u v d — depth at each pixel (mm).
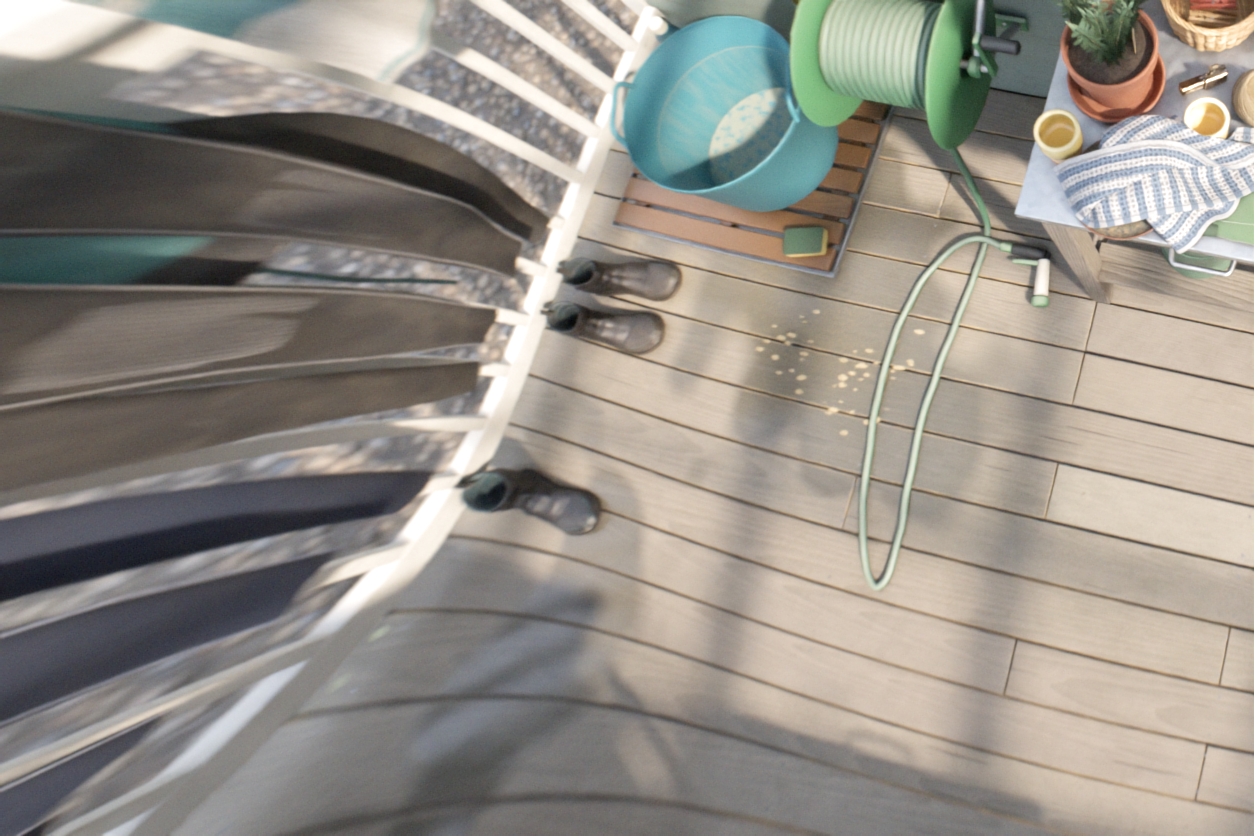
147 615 1312
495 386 1817
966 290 1996
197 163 1186
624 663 1741
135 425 1297
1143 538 1819
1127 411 1908
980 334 1975
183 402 1309
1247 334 1959
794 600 1786
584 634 1763
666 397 1941
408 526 1725
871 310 2002
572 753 1695
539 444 1904
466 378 1612
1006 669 1735
